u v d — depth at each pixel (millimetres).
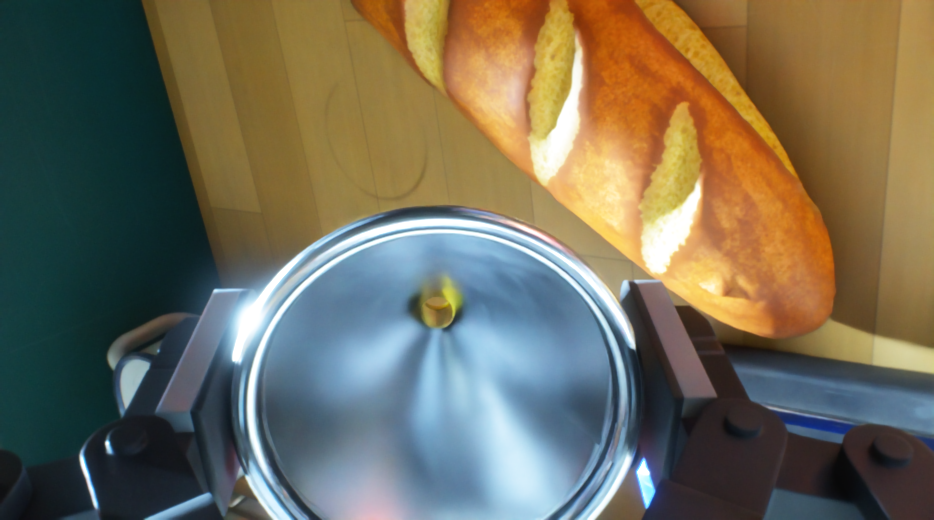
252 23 362
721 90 239
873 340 260
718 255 233
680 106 226
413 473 152
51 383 432
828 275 236
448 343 175
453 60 246
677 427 121
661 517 90
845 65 232
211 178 425
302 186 387
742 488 101
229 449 129
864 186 243
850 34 229
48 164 417
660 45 227
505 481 149
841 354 267
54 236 424
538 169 255
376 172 355
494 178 319
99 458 105
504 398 159
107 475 103
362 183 363
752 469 103
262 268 432
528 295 144
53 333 430
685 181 229
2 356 409
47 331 427
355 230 120
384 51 326
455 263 146
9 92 397
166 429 110
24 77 402
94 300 447
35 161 411
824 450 114
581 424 143
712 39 251
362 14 273
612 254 302
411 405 163
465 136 319
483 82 244
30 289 417
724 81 238
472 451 156
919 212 237
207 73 393
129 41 447
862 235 249
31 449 427
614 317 127
